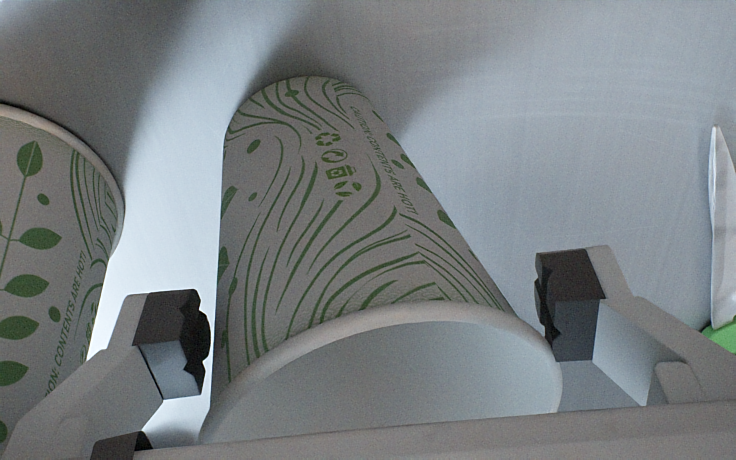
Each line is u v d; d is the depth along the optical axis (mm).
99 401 137
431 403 194
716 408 106
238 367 139
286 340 130
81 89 204
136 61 202
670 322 129
